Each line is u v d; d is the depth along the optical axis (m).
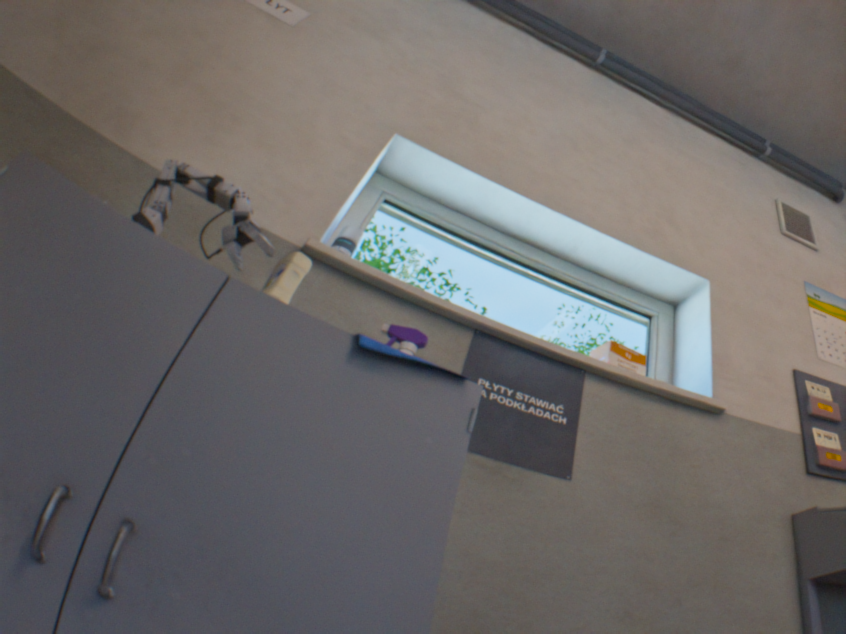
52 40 1.031
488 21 2.487
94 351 0.495
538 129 2.145
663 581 1.107
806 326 2.211
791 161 3.076
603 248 1.980
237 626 0.375
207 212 1.113
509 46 2.442
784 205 2.830
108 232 0.609
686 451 1.457
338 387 0.705
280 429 0.606
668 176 2.433
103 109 1.057
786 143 3.234
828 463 1.664
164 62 1.273
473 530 0.981
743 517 1.375
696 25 2.818
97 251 0.580
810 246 2.675
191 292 0.650
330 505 0.572
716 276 2.124
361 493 0.610
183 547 0.409
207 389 0.576
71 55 1.058
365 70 1.795
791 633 1.133
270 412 0.614
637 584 1.070
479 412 1.209
